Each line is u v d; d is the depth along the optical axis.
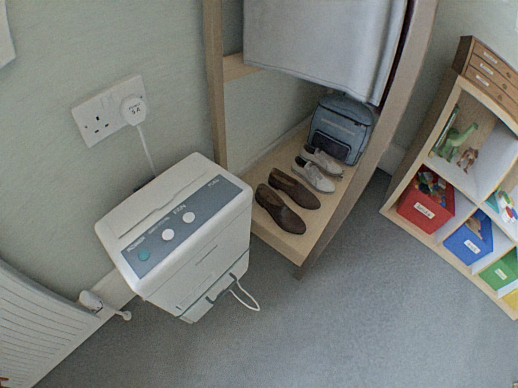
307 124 1.161
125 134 0.407
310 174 0.798
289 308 0.704
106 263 0.537
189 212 0.381
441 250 0.787
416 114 0.862
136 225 0.361
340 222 0.444
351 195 0.382
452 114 0.517
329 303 0.710
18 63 0.146
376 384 0.479
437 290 0.689
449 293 0.666
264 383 0.527
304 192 0.752
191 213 0.380
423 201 0.784
